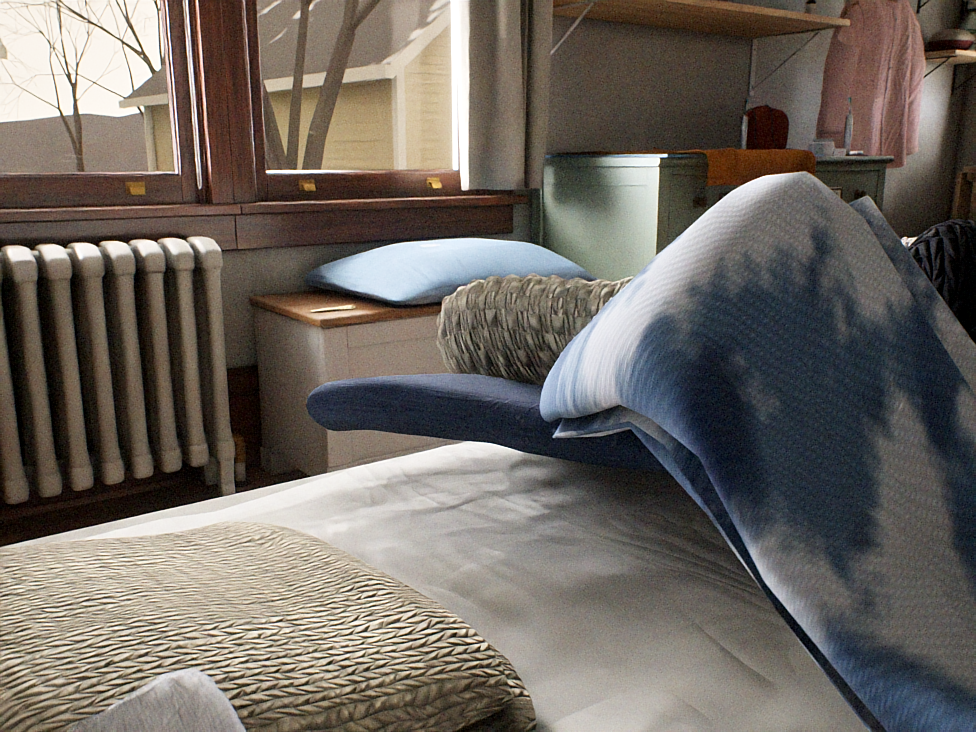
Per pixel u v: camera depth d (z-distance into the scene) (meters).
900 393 0.262
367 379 0.481
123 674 0.254
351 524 0.457
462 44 2.412
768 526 0.209
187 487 2.254
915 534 0.237
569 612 0.368
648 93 3.039
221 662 0.265
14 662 0.258
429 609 0.319
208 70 2.151
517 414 0.426
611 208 2.526
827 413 0.250
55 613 0.292
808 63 3.513
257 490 0.520
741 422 0.231
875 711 0.183
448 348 0.564
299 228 2.360
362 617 0.310
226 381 2.133
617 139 2.993
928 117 4.087
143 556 0.355
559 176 2.673
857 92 3.169
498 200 2.672
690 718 0.299
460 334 0.551
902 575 0.207
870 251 0.288
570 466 0.552
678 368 0.238
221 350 2.108
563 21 2.773
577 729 0.293
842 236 0.287
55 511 2.106
